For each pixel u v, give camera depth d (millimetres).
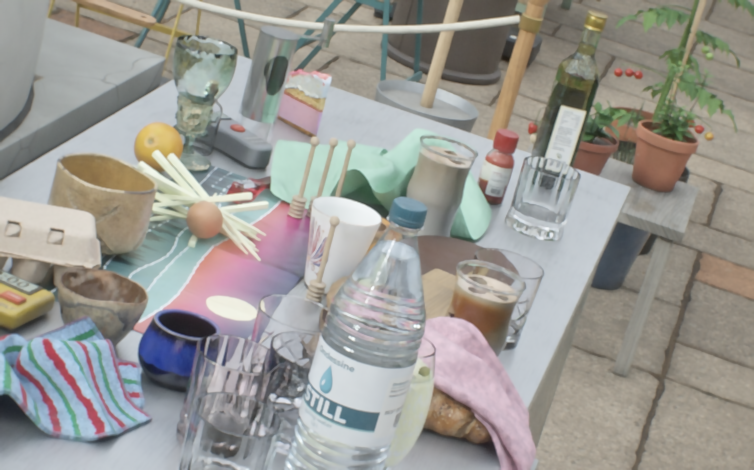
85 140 2590
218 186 2558
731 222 6672
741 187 7132
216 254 2326
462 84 7426
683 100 8169
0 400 1837
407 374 1708
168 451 1834
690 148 5146
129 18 3493
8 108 2504
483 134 6861
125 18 3496
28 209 2112
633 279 5831
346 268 2290
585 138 4981
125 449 1814
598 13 2860
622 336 5353
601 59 8468
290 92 2892
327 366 1701
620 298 5640
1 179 2517
